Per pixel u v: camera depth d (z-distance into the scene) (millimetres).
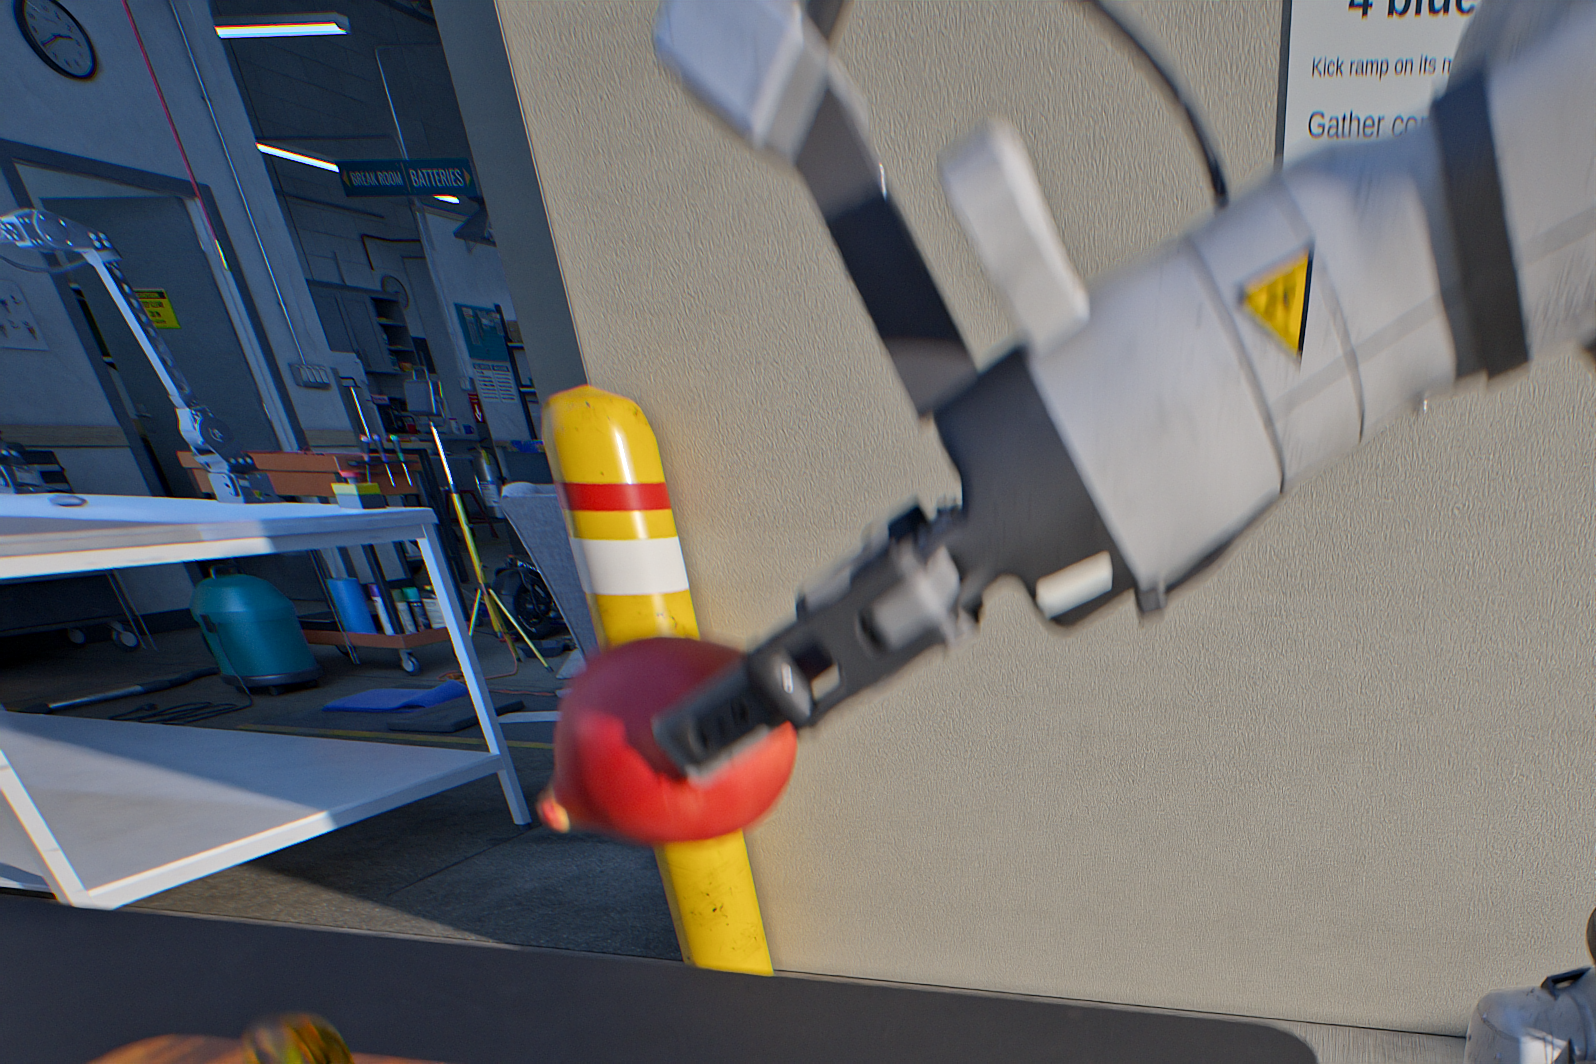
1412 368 277
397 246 11004
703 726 296
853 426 1627
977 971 2132
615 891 2572
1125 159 1395
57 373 4995
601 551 1625
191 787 2503
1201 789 1844
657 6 1394
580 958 606
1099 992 2108
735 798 331
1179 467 278
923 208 1462
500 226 1559
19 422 4873
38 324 4906
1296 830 1854
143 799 2417
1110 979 2087
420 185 7842
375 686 4516
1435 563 1589
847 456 1652
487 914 2436
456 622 2641
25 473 2661
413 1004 555
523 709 4156
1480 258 254
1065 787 1886
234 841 2188
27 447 4911
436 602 4797
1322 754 1774
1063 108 1378
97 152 5064
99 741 2840
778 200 1487
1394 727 1730
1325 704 1729
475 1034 528
